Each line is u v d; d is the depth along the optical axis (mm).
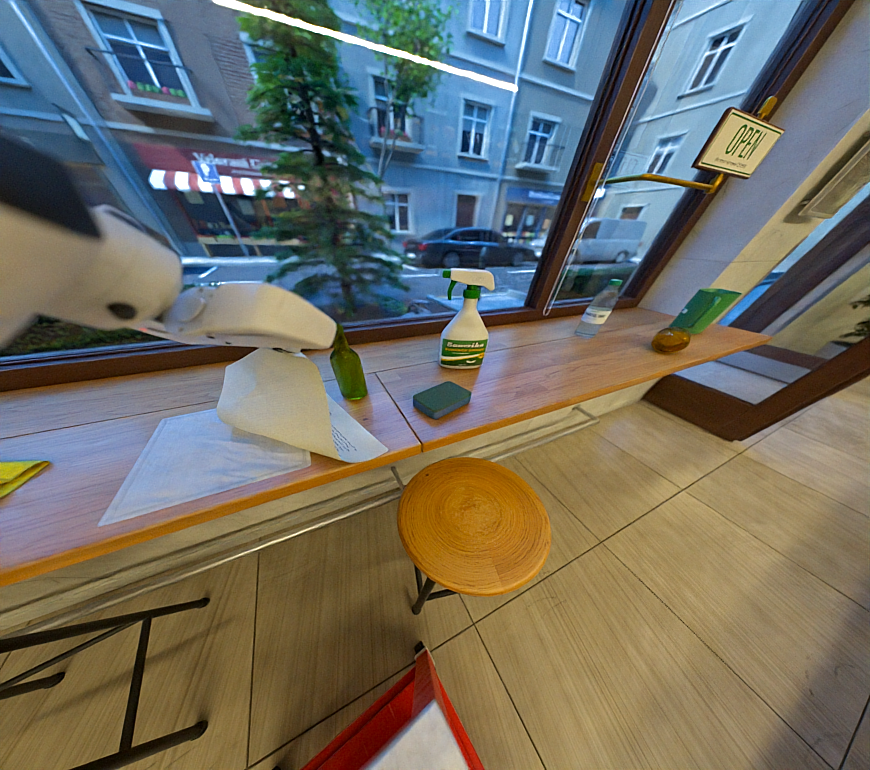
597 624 721
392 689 502
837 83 624
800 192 735
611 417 1547
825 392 1081
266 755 529
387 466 918
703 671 649
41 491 296
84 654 643
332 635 686
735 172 641
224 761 521
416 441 383
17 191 66
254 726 558
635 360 656
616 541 919
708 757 541
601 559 866
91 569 658
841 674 651
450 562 427
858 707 605
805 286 1757
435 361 619
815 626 731
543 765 528
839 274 1675
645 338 801
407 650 666
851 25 590
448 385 474
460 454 1119
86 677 611
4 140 66
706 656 672
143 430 386
